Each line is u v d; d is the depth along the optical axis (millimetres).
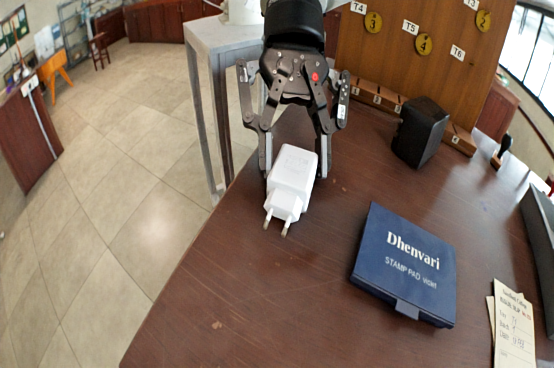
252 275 172
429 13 268
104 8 4154
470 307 149
